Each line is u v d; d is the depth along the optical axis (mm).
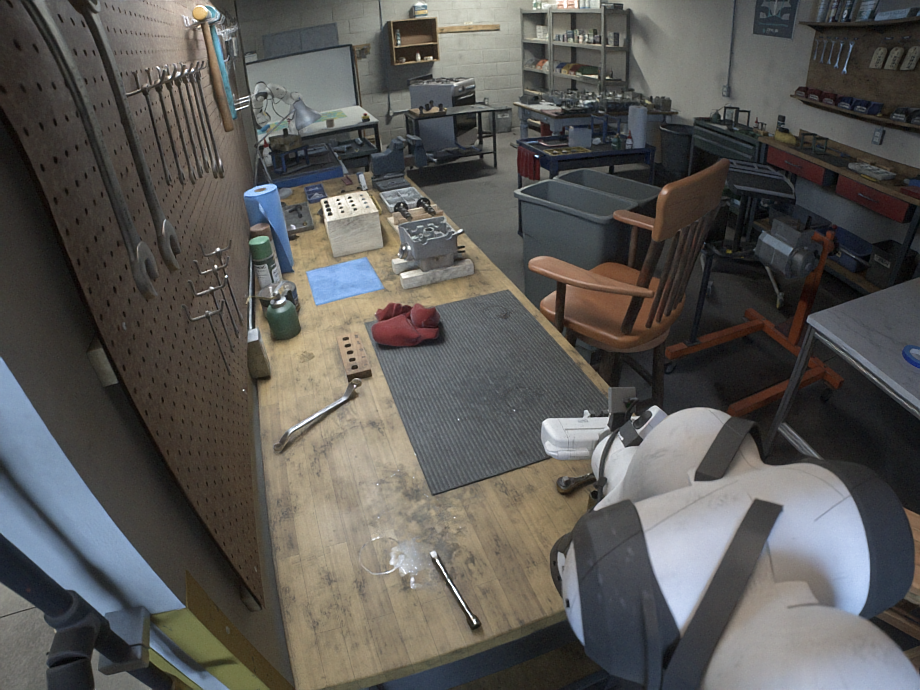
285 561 801
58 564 325
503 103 7076
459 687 1243
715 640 203
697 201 1269
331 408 1096
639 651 226
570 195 2337
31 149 263
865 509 225
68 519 307
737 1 3471
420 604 736
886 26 2510
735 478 292
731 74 3876
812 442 2080
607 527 269
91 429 330
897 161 2716
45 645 1424
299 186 2482
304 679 633
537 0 5986
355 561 802
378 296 1496
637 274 1819
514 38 6542
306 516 878
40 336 279
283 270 1664
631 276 1812
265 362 1179
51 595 276
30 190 288
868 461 1938
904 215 2375
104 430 353
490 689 1234
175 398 509
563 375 1157
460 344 1274
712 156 4496
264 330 1385
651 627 219
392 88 6434
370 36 5919
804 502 240
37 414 258
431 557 798
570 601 268
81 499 302
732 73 3861
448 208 4575
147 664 348
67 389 305
